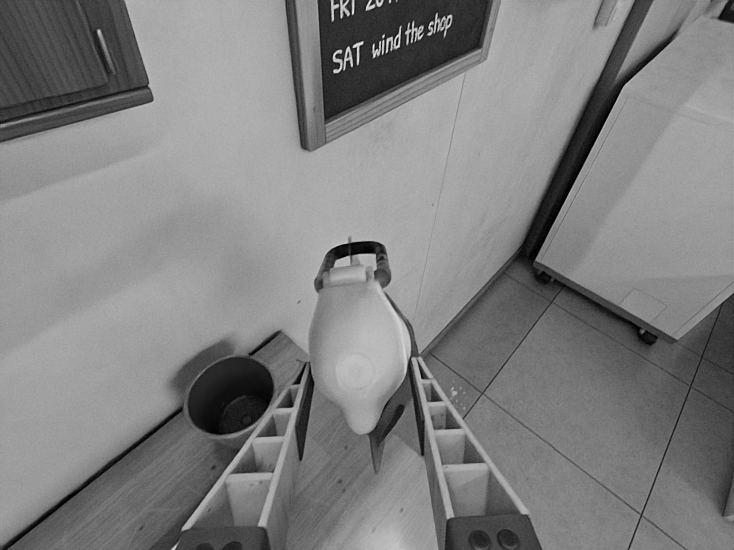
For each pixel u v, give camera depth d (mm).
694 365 1660
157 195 375
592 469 1374
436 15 529
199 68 342
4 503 432
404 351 153
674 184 1288
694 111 1152
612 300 1677
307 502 500
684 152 1222
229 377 542
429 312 1337
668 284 1481
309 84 419
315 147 476
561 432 1453
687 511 1303
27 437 409
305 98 426
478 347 1669
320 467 527
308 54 398
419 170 744
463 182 943
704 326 1794
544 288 1896
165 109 339
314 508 496
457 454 122
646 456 1411
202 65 343
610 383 1589
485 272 1672
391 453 543
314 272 657
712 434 1473
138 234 382
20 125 198
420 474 527
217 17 331
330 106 471
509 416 1482
